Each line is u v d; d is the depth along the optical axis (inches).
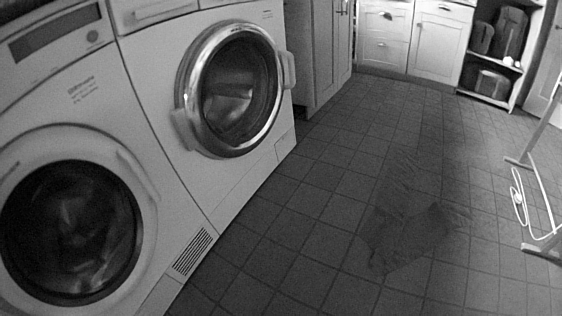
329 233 30.28
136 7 9.05
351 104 57.81
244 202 32.76
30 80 3.80
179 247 21.30
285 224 31.29
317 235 30.04
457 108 59.27
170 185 18.80
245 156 29.97
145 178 12.94
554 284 19.80
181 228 21.29
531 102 60.58
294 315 21.88
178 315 19.83
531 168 38.46
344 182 37.30
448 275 24.68
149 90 13.67
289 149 41.84
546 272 21.68
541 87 55.04
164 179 17.91
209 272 25.02
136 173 12.15
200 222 24.27
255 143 28.47
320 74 44.21
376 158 41.73
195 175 21.97
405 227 30.58
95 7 6.07
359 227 30.94
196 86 16.81
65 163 7.42
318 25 36.21
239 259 26.89
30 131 4.74
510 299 20.36
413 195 35.04
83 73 7.53
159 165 16.97
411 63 64.76
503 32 47.30
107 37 8.12
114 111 11.10
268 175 37.46
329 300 23.36
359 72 77.74
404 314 21.59
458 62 56.94
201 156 22.16
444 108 58.52
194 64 15.82
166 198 18.57
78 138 7.87
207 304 21.72
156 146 16.14
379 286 24.50
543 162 41.54
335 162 40.93
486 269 24.42
